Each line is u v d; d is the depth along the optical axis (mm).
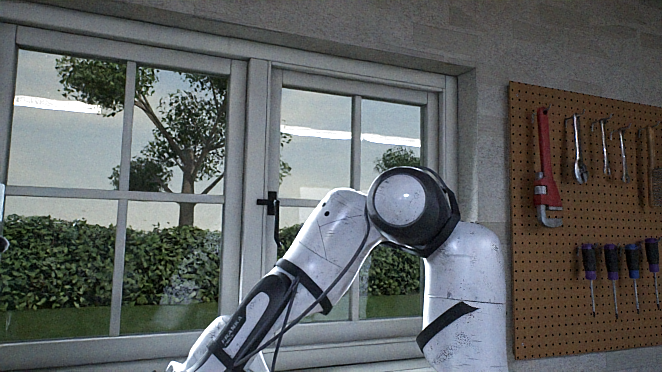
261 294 676
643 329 1481
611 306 1436
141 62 1105
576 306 1382
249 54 1173
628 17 1618
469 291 622
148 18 1072
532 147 1370
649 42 1650
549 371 1352
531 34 1438
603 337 1412
